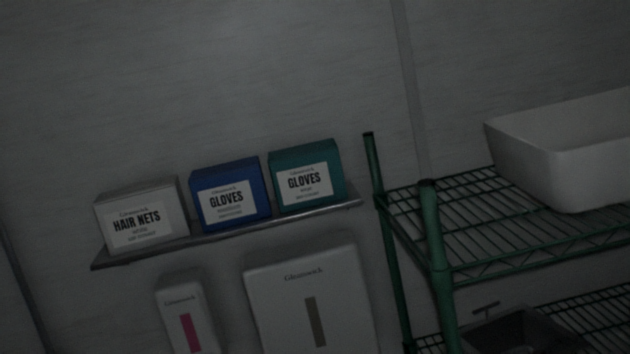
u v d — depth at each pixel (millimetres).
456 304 1457
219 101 1247
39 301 1313
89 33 1177
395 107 1301
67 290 1314
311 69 1254
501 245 1429
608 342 1549
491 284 1454
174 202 1176
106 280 1320
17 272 1259
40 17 1157
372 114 1299
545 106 1253
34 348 1341
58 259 1293
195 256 1333
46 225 1269
